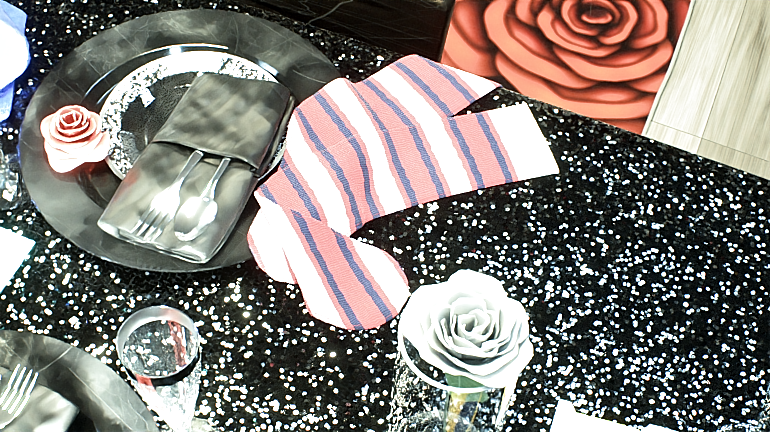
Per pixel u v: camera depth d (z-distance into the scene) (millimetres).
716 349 1096
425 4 1280
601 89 2217
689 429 1051
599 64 2252
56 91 1221
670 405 1063
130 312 1101
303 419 1048
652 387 1073
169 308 857
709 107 2210
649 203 1185
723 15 2344
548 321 1108
